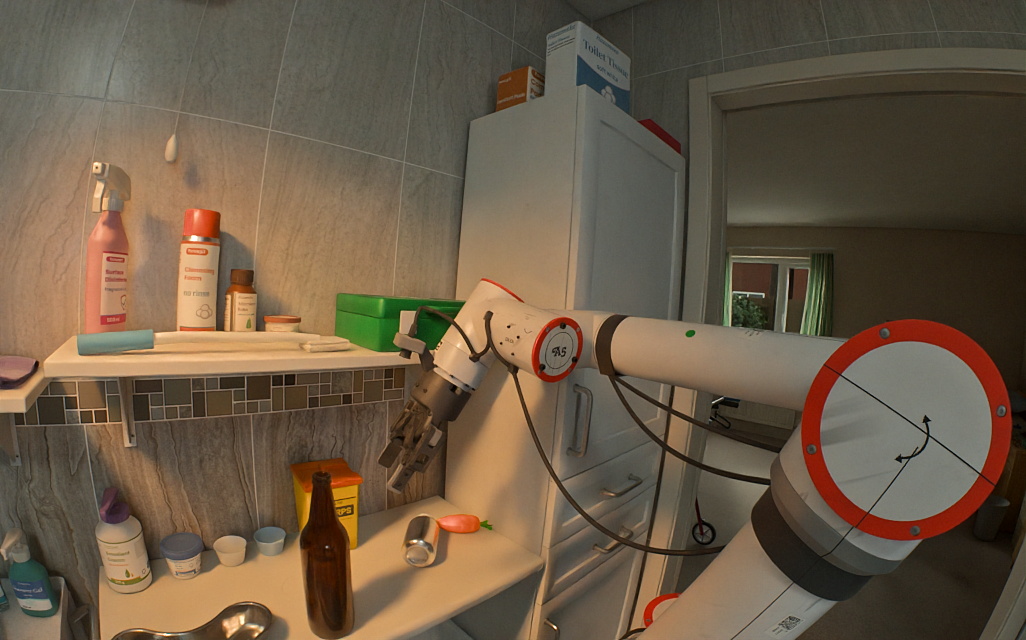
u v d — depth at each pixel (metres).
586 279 0.808
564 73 0.855
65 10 0.400
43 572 0.387
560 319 0.488
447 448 1.045
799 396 0.343
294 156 0.745
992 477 0.121
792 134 2.007
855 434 0.183
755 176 2.825
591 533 0.921
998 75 0.516
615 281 0.896
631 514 1.075
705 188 1.087
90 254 0.447
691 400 1.110
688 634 0.262
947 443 0.143
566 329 0.497
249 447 0.726
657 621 0.310
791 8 0.880
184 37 0.564
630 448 1.005
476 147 0.991
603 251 0.855
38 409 0.458
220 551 0.651
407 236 0.941
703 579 0.278
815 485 0.197
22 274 0.434
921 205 2.575
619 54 0.925
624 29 1.270
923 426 0.154
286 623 0.533
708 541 2.185
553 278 0.819
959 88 0.643
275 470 0.763
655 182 1.001
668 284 1.088
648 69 1.214
